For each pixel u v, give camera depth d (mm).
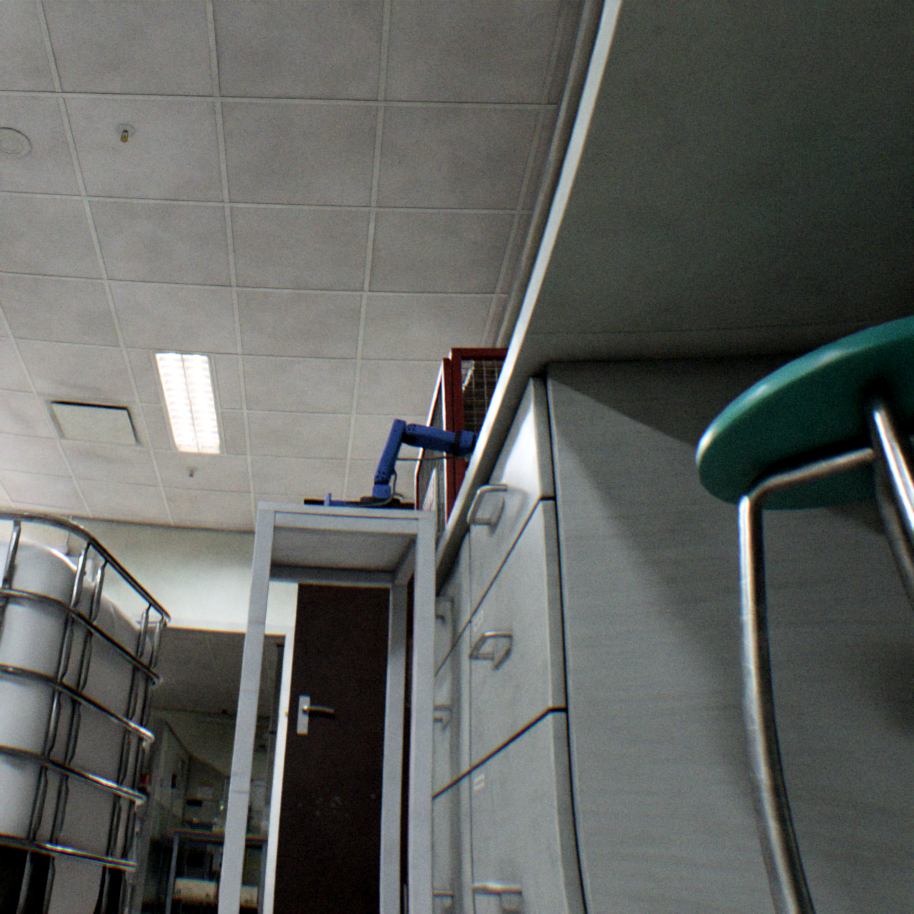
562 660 816
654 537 882
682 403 996
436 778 1373
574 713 757
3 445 6015
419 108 3596
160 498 6327
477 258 4170
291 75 3549
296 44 3448
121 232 4283
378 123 3665
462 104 3556
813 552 838
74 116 3811
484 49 3373
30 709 2026
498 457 1235
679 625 806
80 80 3675
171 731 10007
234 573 6370
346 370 4901
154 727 9462
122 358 5035
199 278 4460
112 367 5114
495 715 1008
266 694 10883
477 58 3404
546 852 716
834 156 798
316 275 4355
